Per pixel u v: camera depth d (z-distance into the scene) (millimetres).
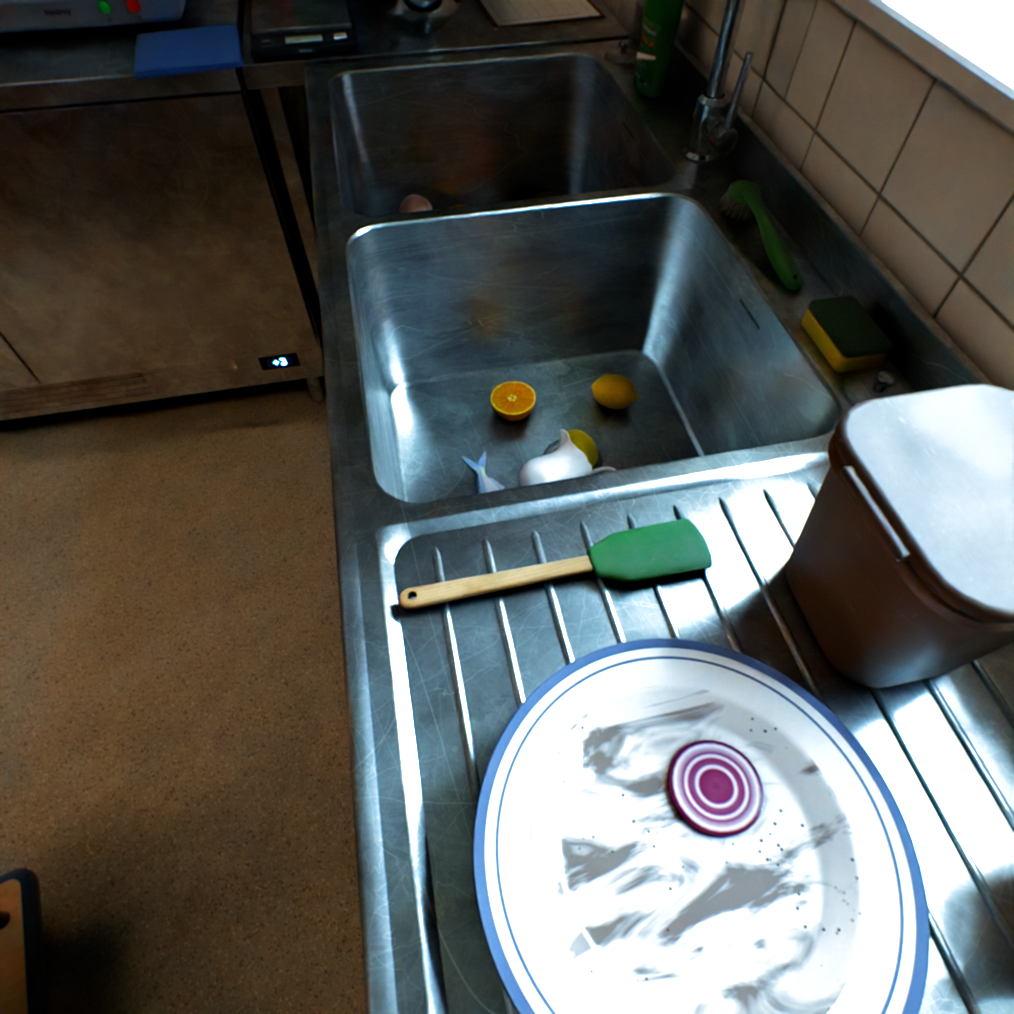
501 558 566
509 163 1309
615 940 378
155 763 1318
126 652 1456
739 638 524
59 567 1581
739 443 873
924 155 646
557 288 988
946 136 618
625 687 453
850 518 436
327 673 1429
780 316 749
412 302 954
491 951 363
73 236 1312
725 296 855
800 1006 355
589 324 1054
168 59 1129
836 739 432
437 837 439
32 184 1221
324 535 1639
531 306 1003
